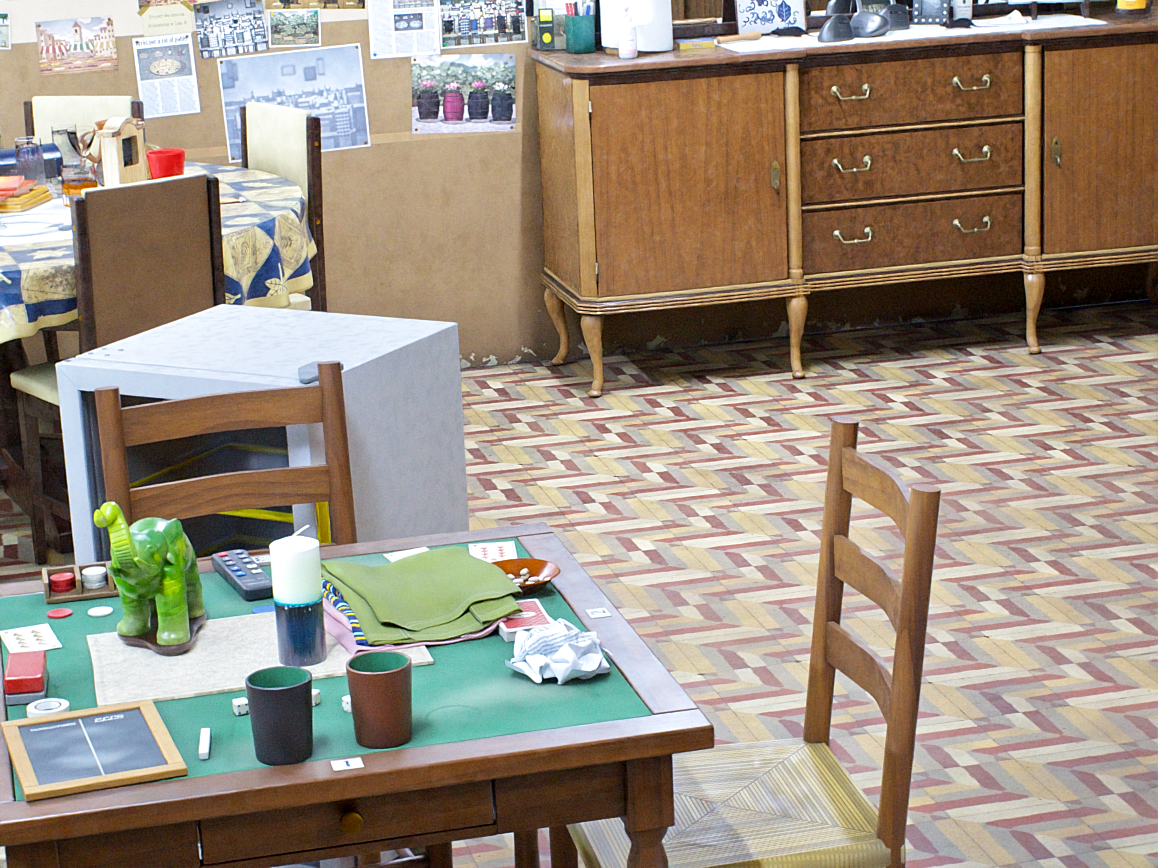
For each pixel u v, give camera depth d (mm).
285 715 2698
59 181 6461
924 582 3059
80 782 2668
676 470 6388
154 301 5480
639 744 2756
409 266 7406
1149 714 4700
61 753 2758
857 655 3322
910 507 3049
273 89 7183
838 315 7772
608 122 6911
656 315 7629
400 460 4105
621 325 7609
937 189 7235
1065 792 4377
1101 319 7775
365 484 4019
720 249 7074
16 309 5348
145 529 3057
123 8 7028
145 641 3066
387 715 2738
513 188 7425
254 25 7125
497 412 7013
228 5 7092
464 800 2775
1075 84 7216
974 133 7221
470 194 7398
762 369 7355
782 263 7137
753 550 5739
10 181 6099
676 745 2768
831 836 3162
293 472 3808
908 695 3092
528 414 6978
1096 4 7729
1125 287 7986
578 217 6997
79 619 3208
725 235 7068
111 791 2668
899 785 3120
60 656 3079
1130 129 7288
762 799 3288
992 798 4365
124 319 5448
